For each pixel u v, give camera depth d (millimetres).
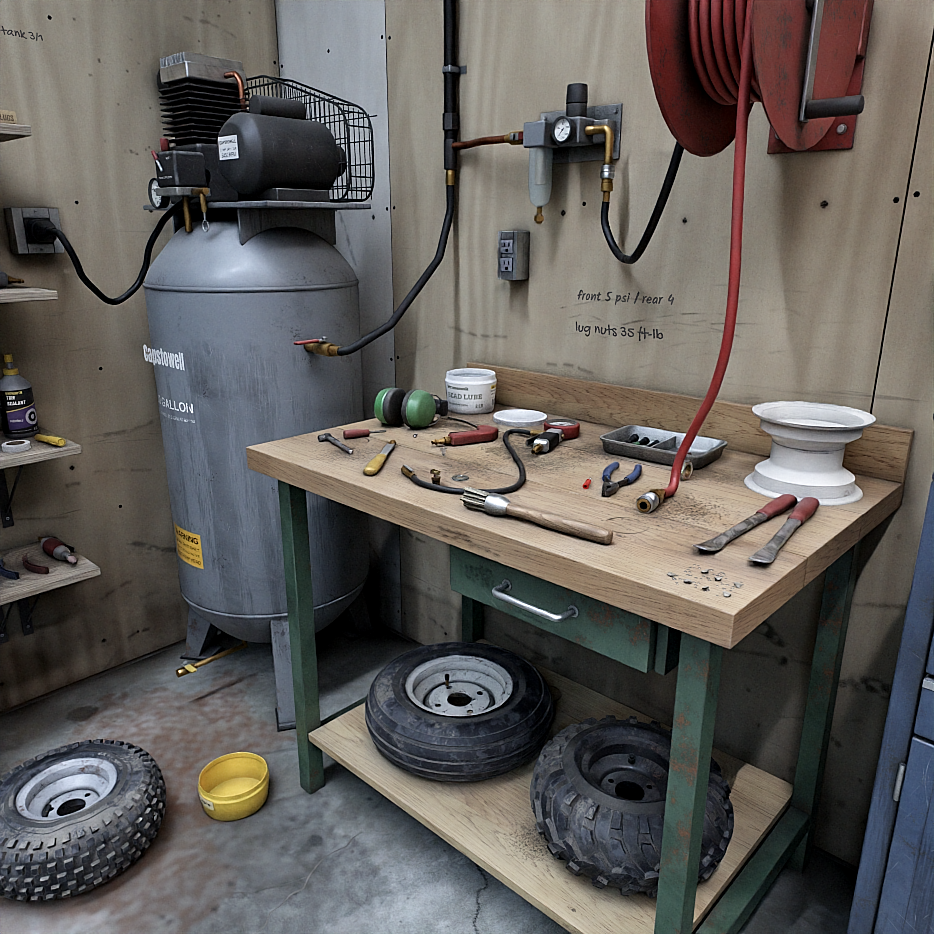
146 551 2205
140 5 1901
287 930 1392
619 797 1358
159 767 1650
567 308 1699
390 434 1598
